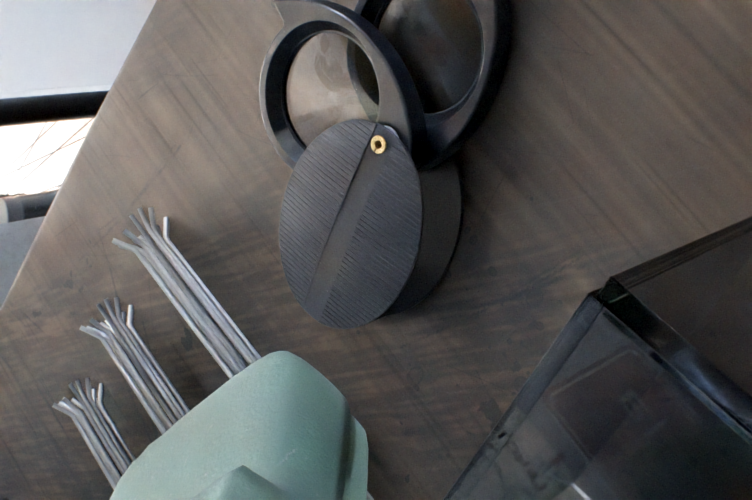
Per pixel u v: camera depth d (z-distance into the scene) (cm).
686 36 19.2
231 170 27.7
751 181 19.0
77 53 102.4
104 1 98.6
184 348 30.4
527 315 22.7
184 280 28.9
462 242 23.4
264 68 24.2
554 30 21.0
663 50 19.6
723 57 18.9
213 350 27.6
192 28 27.8
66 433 35.4
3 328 36.9
